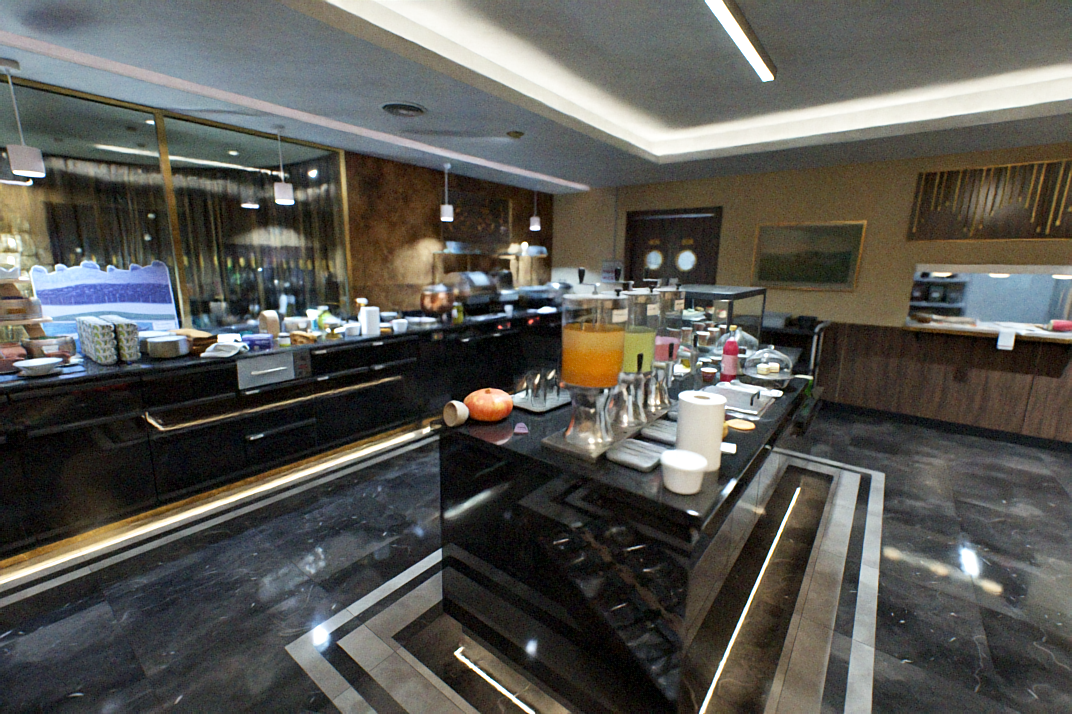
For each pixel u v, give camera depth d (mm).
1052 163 3634
